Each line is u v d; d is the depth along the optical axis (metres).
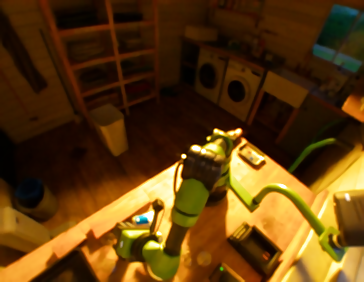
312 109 1.681
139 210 0.617
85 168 1.777
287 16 1.797
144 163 1.907
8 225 0.727
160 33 2.332
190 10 2.363
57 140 2.013
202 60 2.596
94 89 1.869
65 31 1.296
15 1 1.125
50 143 1.967
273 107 2.628
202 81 2.797
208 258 0.542
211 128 2.439
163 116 2.525
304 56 1.903
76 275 0.456
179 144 2.159
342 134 1.381
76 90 1.717
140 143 2.108
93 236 0.546
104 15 1.706
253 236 0.582
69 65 1.506
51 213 1.352
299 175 2.012
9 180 1.377
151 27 2.180
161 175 0.748
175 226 0.264
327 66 1.761
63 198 1.515
